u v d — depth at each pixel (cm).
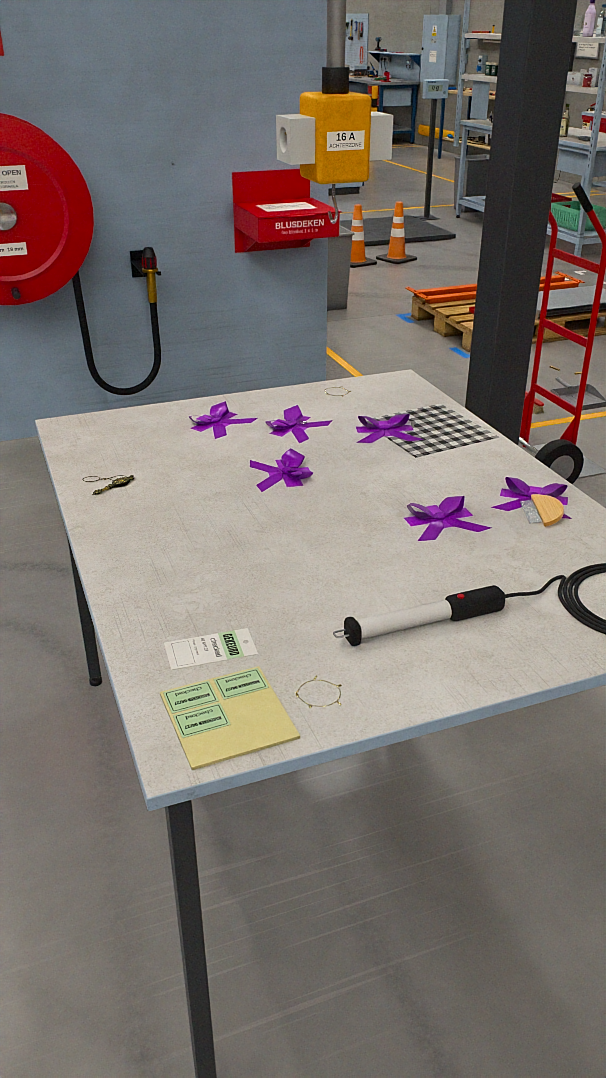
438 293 600.9
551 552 175.5
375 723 133.0
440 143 1275.0
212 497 195.3
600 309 573.1
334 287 612.6
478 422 231.7
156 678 141.9
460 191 893.7
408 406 241.1
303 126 150.2
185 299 355.8
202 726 131.4
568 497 195.6
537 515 187.4
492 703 136.9
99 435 224.1
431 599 161.3
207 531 182.4
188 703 135.8
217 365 374.1
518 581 166.5
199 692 138.0
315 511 189.9
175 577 167.5
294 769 127.7
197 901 138.7
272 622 155.1
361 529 183.2
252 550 176.0
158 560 172.7
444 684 140.8
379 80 1405.6
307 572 169.0
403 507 191.5
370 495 196.3
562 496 196.0
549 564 171.6
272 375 385.5
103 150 319.2
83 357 352.2
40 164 291.9
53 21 295.2
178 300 355.0
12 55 295.6
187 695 137.4
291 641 150.4
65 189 298.5
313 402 243.5
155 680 141.5
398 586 164.9
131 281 344.8
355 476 204.4
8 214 294.5
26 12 291.4
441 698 137.9
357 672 143.3
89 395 360.4
